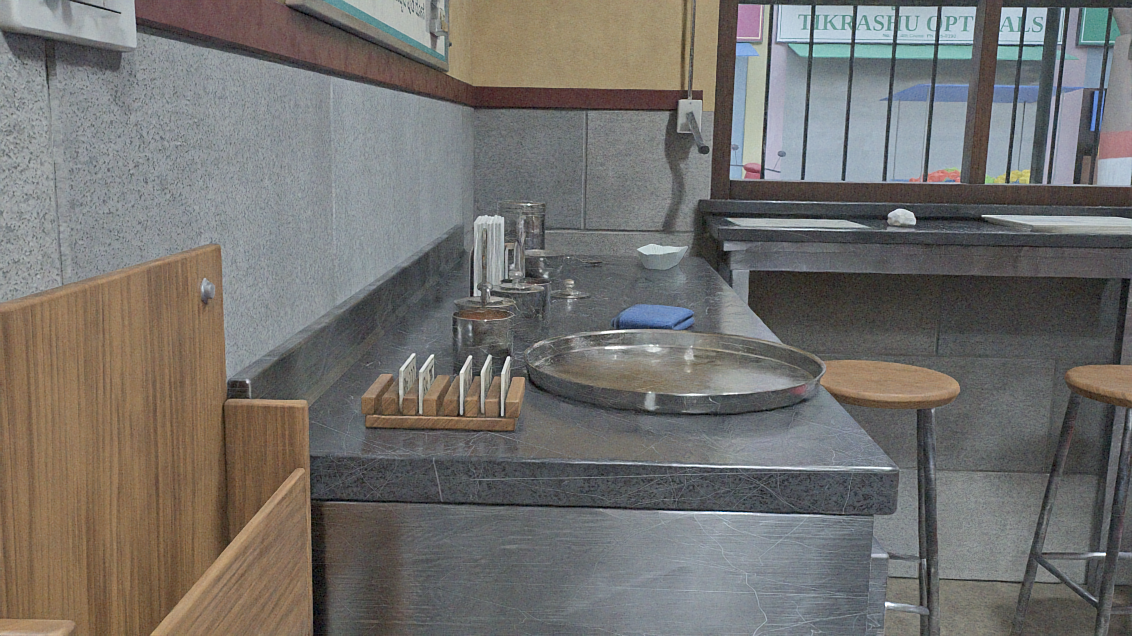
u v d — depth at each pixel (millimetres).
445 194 2099
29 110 536
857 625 844
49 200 557
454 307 1533
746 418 958
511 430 901
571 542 838
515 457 830
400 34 1495
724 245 2314
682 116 2528
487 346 1107
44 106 550
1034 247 2297
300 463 796
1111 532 2048
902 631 2478
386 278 1395
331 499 838
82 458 573
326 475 833
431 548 842
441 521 838
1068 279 2623
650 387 1065
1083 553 2327
